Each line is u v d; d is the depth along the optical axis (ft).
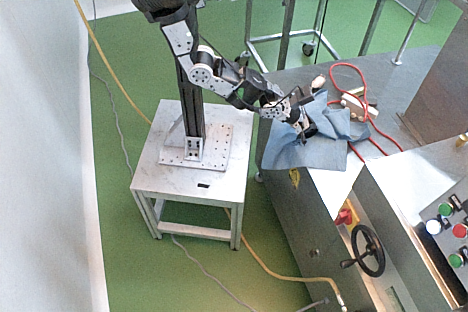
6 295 2.375
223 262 4.847
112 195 5.493
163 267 4.799
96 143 6.135
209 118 4.392
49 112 4.489
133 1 1.941
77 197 4.936
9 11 3.683
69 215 4.361
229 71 2.548
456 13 9.051
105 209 5.341
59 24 6.071
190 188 3.779
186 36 2.203
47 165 3.973
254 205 5.390
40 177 3.659
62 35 6.153
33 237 3.106
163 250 4.950
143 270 4.769
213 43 7.903
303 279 3.828
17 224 2.847
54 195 3.977
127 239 5.046
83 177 5.527
